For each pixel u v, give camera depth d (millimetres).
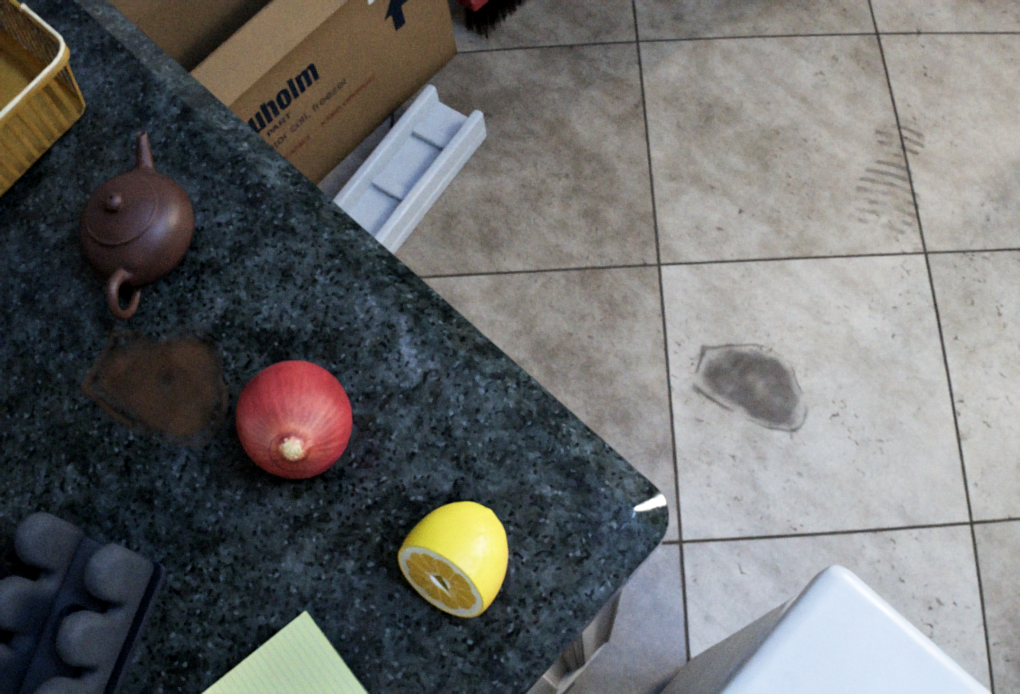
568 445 621
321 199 707
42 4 790
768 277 1631
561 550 598
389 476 622
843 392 1552
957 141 1697
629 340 1611
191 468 633
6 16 730
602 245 1674
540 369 1605
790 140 1720
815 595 635
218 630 595
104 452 642
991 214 1642
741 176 1702
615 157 1733
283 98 1524
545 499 609
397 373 646
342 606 595
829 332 1589
